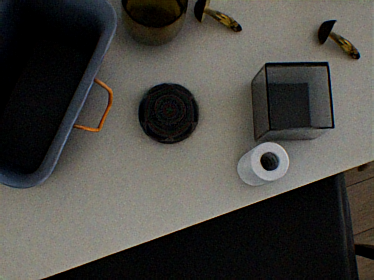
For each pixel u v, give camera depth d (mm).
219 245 909
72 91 677
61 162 667
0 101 645
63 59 683
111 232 659
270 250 919
